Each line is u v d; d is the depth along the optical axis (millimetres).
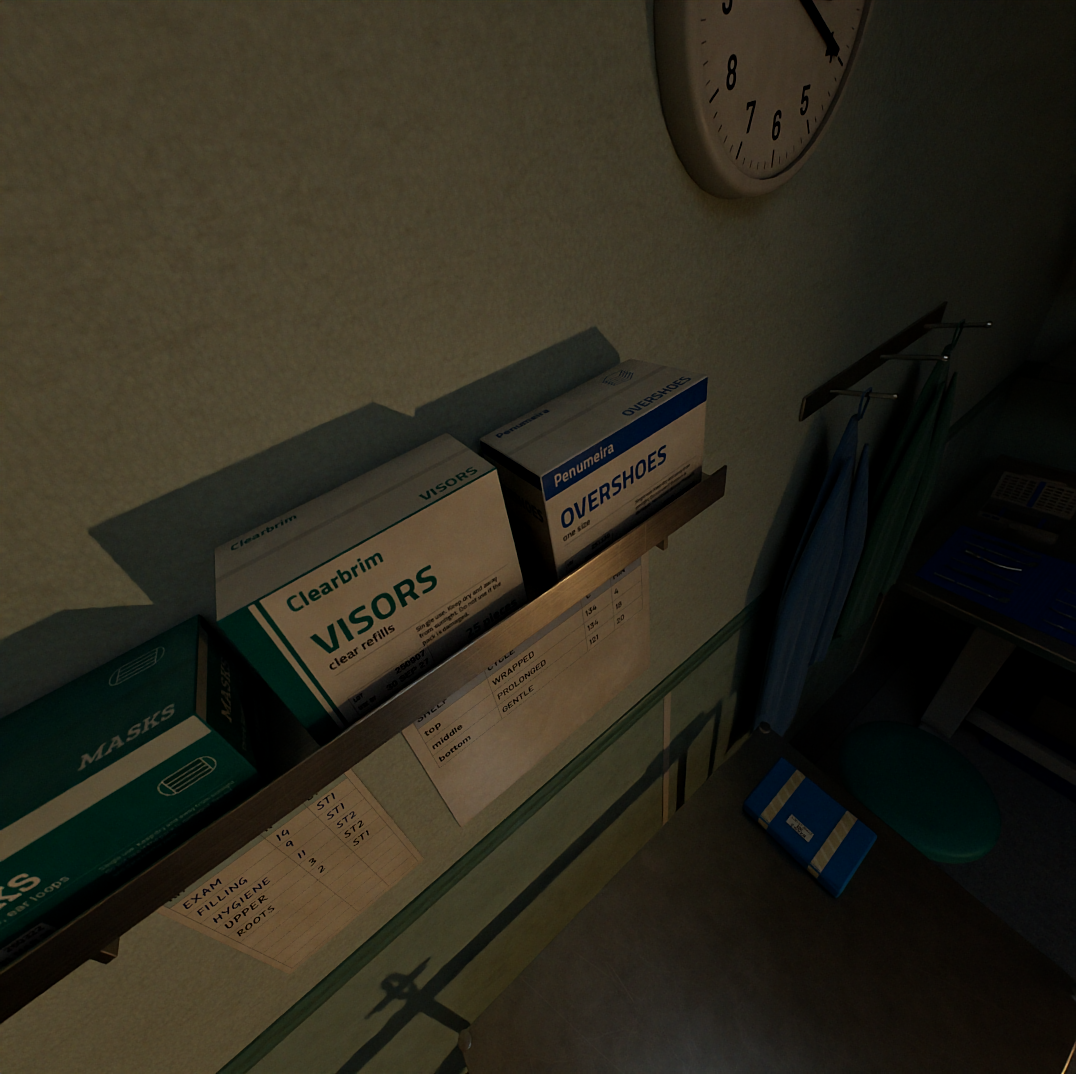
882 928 764
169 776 269
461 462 336
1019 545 1308
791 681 1146
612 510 402
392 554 300
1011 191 864
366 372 347
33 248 232
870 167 591
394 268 328
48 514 277
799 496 890
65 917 271
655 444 399
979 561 1297
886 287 744
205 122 247
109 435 278
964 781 1155
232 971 535
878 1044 675
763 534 868
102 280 250
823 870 809
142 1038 498
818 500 813
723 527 767
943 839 1082
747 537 835
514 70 320
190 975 500
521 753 691
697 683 992
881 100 550
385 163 300
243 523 341
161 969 474
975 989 694
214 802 294
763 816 889
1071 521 1334
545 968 819
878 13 490
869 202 621
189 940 479
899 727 1285
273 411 322
